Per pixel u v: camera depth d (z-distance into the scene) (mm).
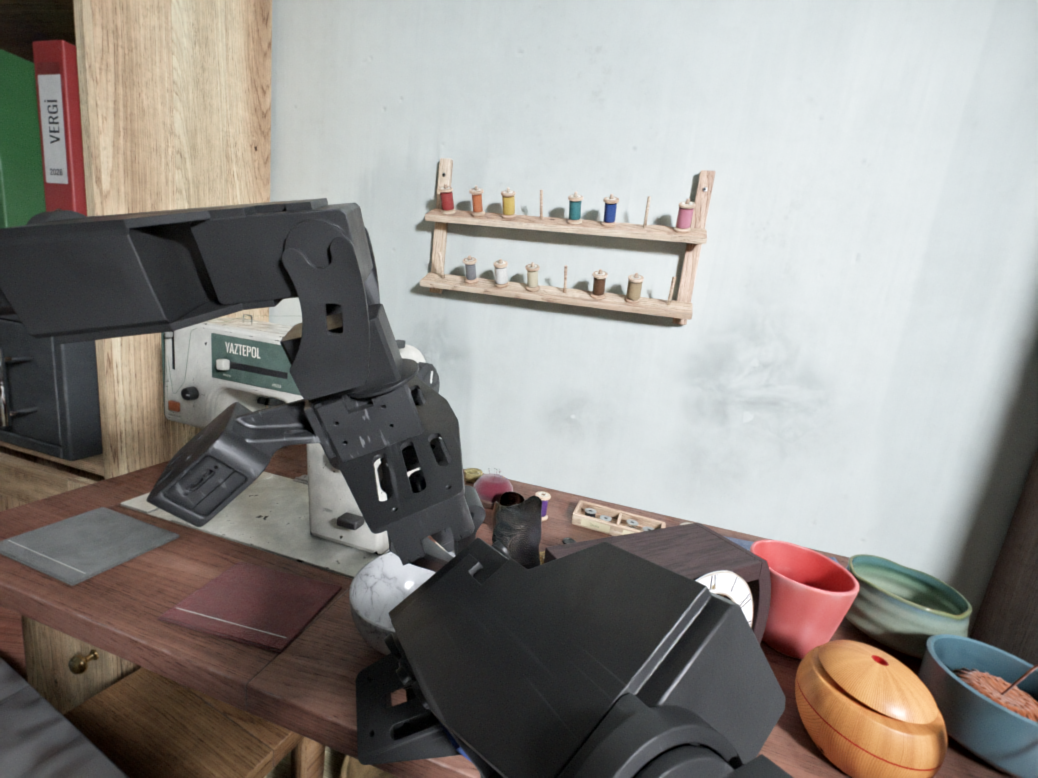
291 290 185
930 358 680
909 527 723
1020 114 609
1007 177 623
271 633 433
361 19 838
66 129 659
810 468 749
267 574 516
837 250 691
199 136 775
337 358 196
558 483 873
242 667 397
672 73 715
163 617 437
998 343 655
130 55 660
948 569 717
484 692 106
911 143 646
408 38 819
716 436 781
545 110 775
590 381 826
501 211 822
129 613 441
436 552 260
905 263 670
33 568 484
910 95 638
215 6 765
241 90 835
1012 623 641
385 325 220
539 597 126
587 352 820
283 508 669
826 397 726
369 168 878
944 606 544
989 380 665
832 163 675
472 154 820
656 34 713
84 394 754
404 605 165
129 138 676
